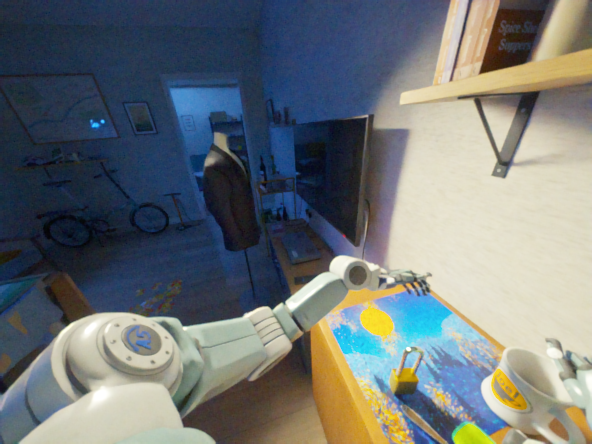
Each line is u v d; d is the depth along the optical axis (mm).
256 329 296
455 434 342
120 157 2830
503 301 487
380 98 754
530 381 375
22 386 104
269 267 2128
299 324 329
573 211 358
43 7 1900
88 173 2814
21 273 1866
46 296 886
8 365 703
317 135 1120
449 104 525
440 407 392
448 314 574
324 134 1034
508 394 352
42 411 96
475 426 362
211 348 204
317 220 1673
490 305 517
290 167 2215
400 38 629
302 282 1169
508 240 456
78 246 2840
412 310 595
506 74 270
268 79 2480
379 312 597
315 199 1336
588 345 370
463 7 334
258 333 293
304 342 975
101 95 2493
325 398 673
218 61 2659
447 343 501
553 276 397
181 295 1852
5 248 2450
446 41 373
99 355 115
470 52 338
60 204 2885
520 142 409
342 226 1024
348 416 469
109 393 101
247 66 2761
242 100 2900
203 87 5299
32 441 81
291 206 2509
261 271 2078
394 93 688
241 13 2265
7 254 1820
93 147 2706
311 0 1119
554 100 357
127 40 2365
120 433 88
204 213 3478
